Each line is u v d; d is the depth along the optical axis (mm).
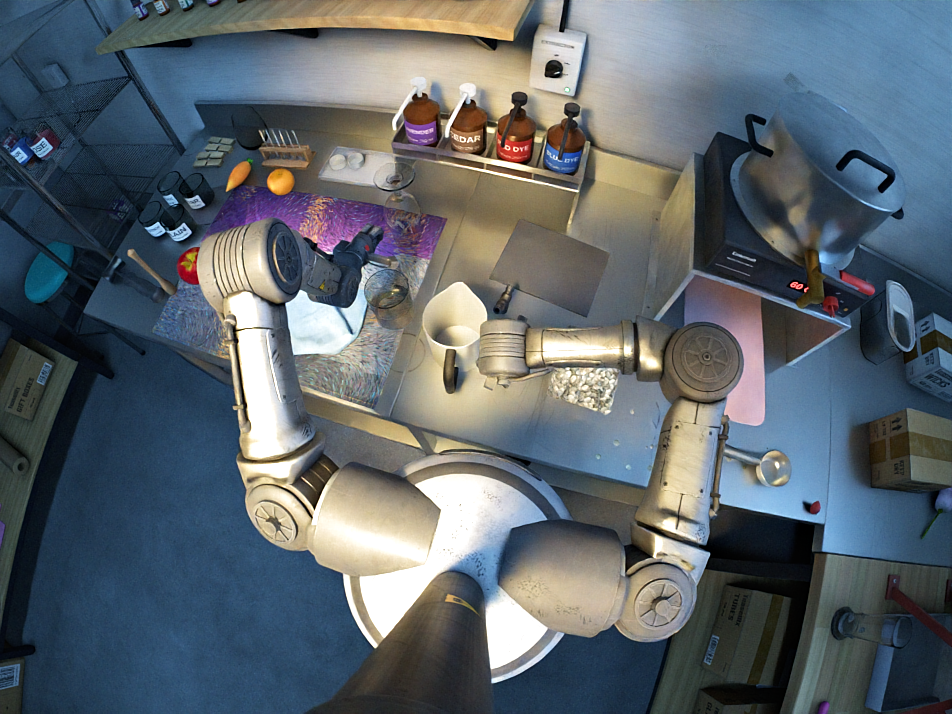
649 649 1362
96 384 1715
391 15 526
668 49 622
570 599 342
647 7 561
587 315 831
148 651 1296
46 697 1126
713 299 851
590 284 856
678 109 731
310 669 1330
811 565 742
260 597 1421
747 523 1521
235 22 553
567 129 678
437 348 695
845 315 607
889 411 761
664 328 440
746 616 1076
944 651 431
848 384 786
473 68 784
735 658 1029
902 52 410
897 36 393
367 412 776
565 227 912
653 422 761
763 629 1056
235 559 1468
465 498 387
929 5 318
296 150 944
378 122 964
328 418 1452
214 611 1387
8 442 1326
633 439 750
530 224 908
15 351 1295
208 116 1031
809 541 1402
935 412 757
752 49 554
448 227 909
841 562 651
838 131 460
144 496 1537
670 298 737
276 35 769
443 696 90
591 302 842
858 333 832
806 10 445
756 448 740
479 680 119
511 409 770
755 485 715
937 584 606
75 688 1175
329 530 361
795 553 1463
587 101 787
